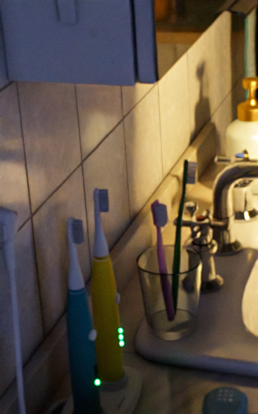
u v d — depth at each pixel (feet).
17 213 3.396
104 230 4.600
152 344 4.220
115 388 3.953
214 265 4.566
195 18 3.789
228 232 4.840
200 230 4.453
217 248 4.855
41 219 3.952
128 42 3.412
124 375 4.021
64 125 4.092
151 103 5.080
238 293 4.545
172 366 4.169
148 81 3.447
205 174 5.836
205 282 4.558
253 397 3.956
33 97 3.805
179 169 5.449
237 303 4.471
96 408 3.756
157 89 5.151
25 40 3.521
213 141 6.001
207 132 5.891
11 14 3.499
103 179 4.540
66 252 4.209
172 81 5.370
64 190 4.142
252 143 5.310
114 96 4.592
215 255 4.859
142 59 3.424
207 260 4.529
